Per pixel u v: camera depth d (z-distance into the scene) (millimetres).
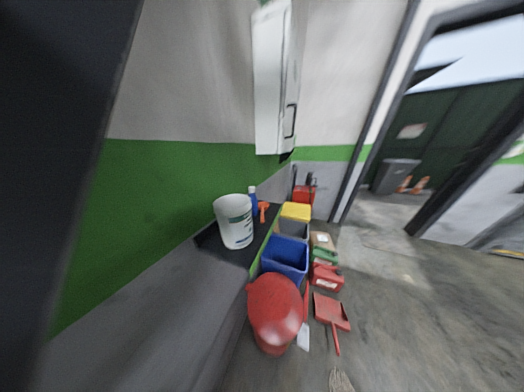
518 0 727
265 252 939
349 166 1439
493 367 656
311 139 1506
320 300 958
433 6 833
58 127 90
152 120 176
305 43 1141
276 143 477
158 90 177
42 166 87
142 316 211
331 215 1830
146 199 186
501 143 996
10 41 72
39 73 81
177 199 233
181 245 260
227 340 612
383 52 1000
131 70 149
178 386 329
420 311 883
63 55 87
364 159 1397
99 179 140
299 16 805
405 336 770
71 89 92
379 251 1389
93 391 168
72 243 105
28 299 91
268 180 799
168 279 245
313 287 1052
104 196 146
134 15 115
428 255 1323
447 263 1229
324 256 1129
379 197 2814
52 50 84
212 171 307
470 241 1380
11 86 74
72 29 89
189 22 199
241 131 399
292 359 698
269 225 384
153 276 216
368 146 1327
